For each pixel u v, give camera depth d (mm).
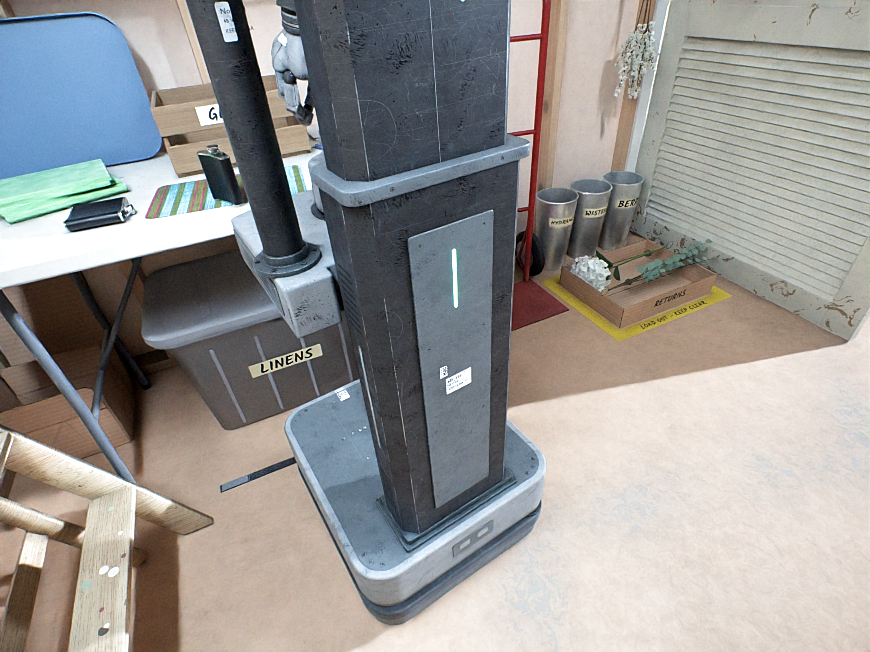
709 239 1919
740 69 1658
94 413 1147
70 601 1074
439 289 590
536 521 1160
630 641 944
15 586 845
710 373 1531
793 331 1672
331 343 1421
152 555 1150
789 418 1366
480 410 776
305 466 1029
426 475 786
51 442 1333
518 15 1675
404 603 925
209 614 1033
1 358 1493
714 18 1673
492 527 951
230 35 458
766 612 971
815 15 1409
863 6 1306
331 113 455
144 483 1320
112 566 869
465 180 532
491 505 928
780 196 1657
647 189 2168
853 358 1546
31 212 968
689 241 2049
